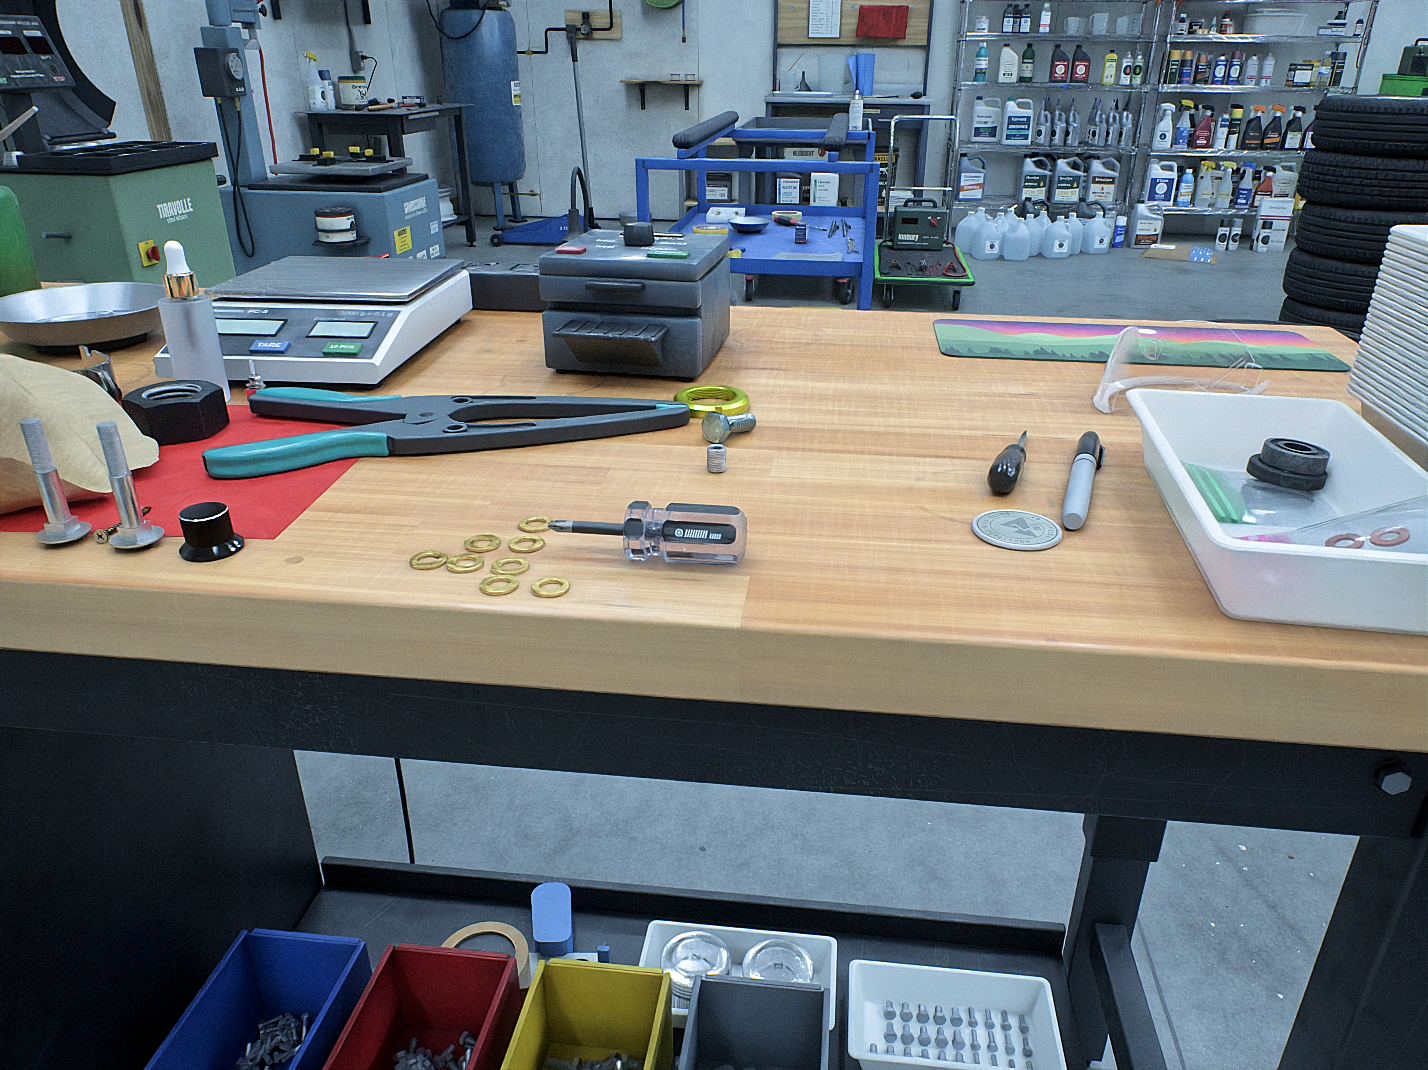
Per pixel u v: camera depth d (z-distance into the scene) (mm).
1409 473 509
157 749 982
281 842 1218
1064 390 767
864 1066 1076
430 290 851
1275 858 1644
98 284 913
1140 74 6521
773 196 7023
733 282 5668
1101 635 445
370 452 628
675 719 541
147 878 978
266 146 5208
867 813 1732
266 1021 1109
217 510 504
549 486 590
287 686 561
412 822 1702
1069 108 6855
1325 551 422
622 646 463
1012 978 1143
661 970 1051
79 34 3925
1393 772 499
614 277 750
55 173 2952
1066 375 803
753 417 674
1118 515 561
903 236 5647
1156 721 448
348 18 5936
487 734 560
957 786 539
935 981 1154
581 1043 1104
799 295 5383
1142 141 7056
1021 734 521
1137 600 474
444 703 554
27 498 536
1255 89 6614
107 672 571
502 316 962
